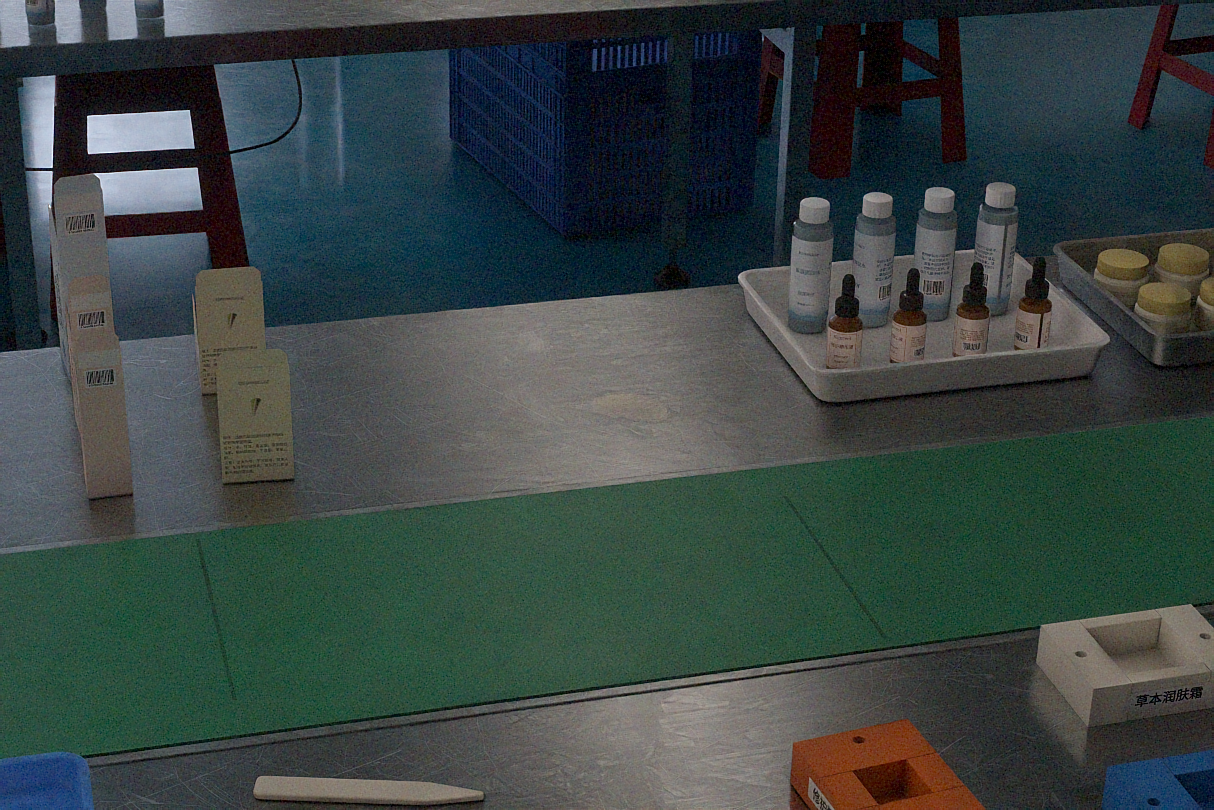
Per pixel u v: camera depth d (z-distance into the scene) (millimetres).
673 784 1587
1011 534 1909
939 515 1936
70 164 4003
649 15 3275
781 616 1786
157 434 2046
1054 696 1695
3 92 3186
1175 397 2156
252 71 5391
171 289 4235
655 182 4524
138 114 5104
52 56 3070
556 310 2307
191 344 2217
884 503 1953
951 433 2079
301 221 4548
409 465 2002
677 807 1563
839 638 1758
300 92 4027
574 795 1573
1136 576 1851
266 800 1561
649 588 1820
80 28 3128
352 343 2227
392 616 1774
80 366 1880
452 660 1720
